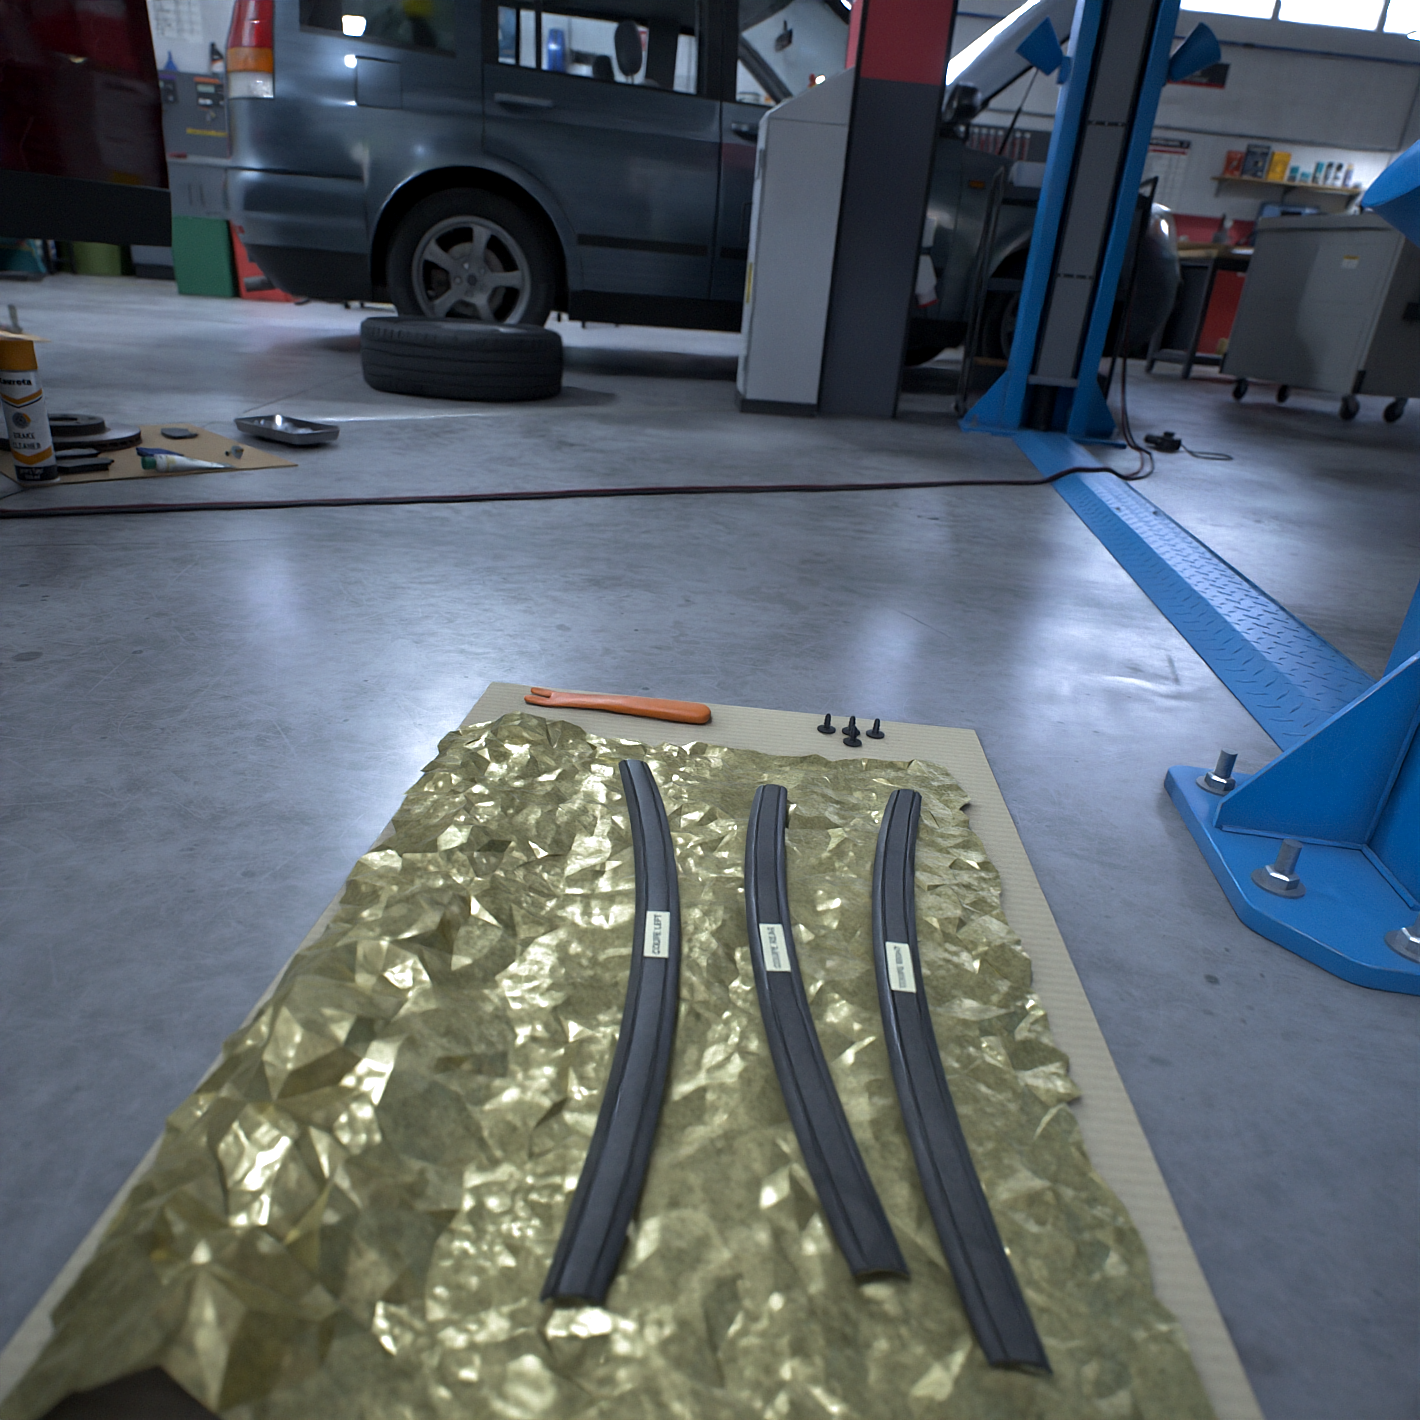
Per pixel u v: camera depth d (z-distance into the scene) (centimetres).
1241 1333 47.2
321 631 121.8
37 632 114.4
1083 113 324.8
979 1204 49.5
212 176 825.5
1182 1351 44.5
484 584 144.3
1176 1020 67.6
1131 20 298.4
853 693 117.1
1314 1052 65.8
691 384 420.6
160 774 87.1
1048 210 320.4
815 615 143.3
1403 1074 64.5
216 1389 36.3
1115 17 298.7
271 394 298.8
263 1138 46.2
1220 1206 53.8
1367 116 908.8
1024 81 882.6
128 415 245.0
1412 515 262.5
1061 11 443.9
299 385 321.7
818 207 321.7
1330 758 85.1
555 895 73.5
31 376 170.0
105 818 80.0
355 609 130.1
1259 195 931.2
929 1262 48.1
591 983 64.3
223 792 85.1
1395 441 435.9
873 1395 41.9
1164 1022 67.3
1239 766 106.8
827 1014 63.6
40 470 175.3
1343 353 501.3
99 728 94.0
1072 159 330.3
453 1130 51.9
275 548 152.5
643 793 85.1
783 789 88.2
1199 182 923.9
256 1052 50.8
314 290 398.1
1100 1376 43.1
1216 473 304.3
